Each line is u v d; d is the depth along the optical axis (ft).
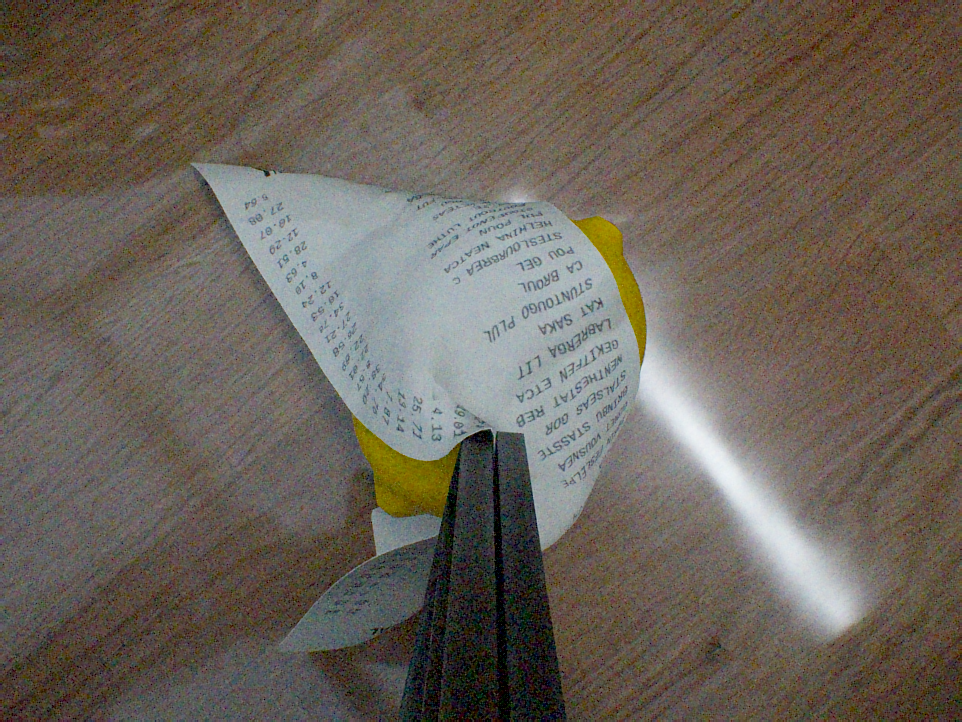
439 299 0.464
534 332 0.452
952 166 0.649
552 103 0.643
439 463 0.473
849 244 0.644
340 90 0.639
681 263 0.640
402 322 0.475
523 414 0.456
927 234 0.646
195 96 0.637
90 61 0.636
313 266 0.564
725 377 0.637
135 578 0.620
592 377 0.465
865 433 0.638
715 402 0.636
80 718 0.615
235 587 0.621
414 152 0.639
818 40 0.650
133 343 0.627
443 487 0.483
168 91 0.636
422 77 0.641
